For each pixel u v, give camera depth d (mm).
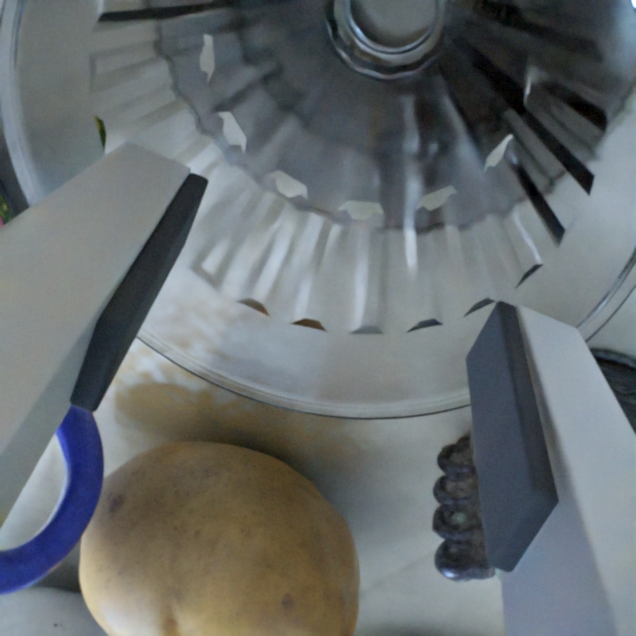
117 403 338
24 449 56
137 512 288
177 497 291
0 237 67
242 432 333
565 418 79
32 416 54
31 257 67
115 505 292
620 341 281
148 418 339
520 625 68
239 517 287
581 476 71
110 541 287
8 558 248
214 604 279
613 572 61
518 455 76
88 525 296
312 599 286
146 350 321
